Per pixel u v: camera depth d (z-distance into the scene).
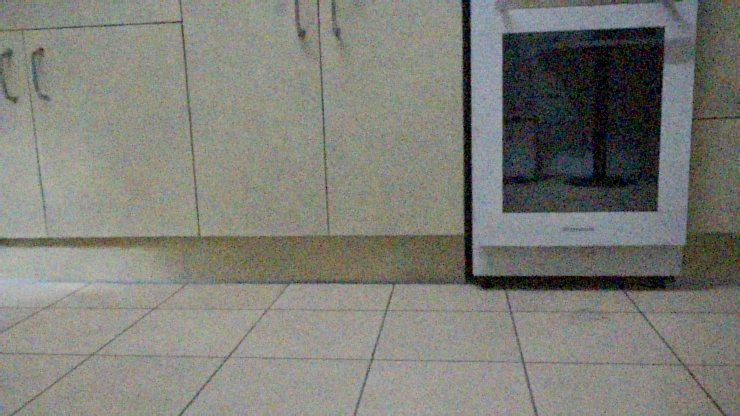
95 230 1.878
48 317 1.678
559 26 1.587
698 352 1.328
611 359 1.310
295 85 1.735
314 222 1.795
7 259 2.000
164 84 1.777
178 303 1.754
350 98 1.724
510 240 1.694
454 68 1.678
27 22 1.792
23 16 1.791
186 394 1.222
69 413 1.164
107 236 1.876
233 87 1.756
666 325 1.478
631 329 1.462
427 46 1.677
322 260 1.880
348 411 1.137
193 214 1.833
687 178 1.614
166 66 1.768
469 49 1.864
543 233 1.681
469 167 2.058
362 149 1.744
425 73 1.689
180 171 1.815
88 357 1.411
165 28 1.750
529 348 1.378
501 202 1.679
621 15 1.566
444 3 1.653
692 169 1.652
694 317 1.521
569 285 1.791
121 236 1.871
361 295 1.768
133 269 1.956
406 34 1.678
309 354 1.387
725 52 1.595
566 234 1.674
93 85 1.802
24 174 1.873
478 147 1.662
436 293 1.763
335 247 1.869
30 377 1.320
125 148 1.823
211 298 1.787
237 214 1.818
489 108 1.641
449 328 1.507
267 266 1.903
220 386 1.251
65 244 1.968
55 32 1.788
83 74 1.800
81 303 1.783
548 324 1.510
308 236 1.872
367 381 1.250
